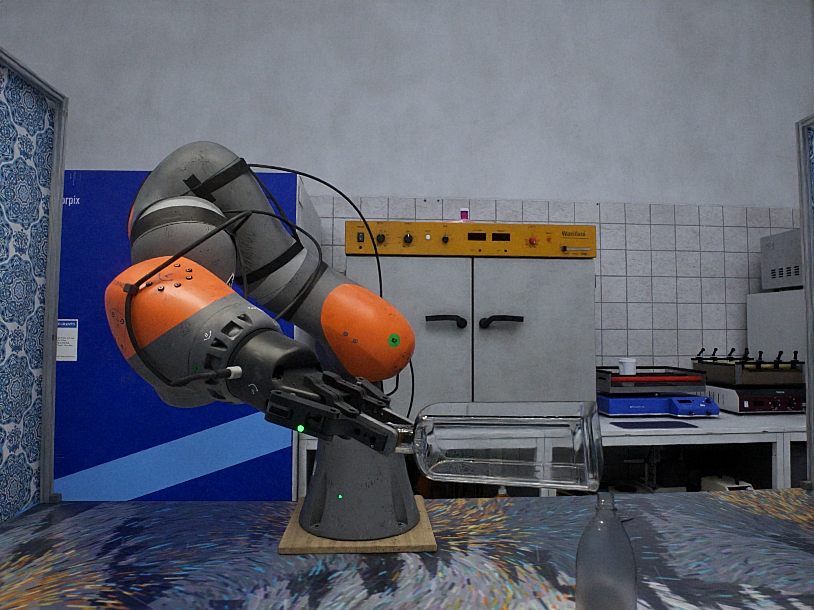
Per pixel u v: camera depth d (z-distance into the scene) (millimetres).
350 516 937
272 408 420
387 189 2873
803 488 1251
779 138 3041
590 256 2143
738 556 881
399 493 992
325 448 992
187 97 2829
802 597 736
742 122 3031
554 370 2122
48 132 1173
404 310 2095
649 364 2909
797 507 1121
